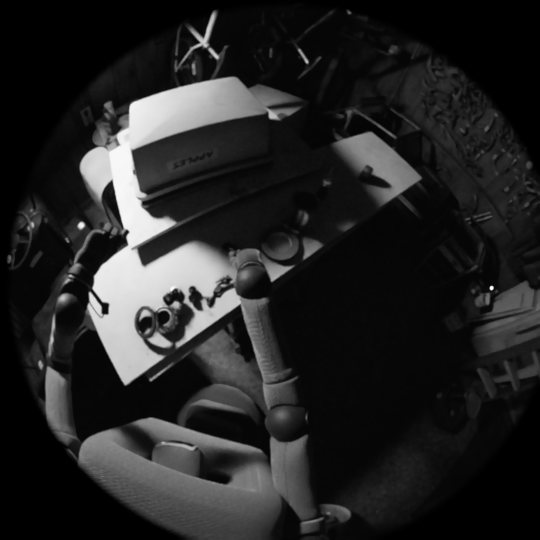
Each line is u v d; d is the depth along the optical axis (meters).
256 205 0.881
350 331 1.853
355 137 1.147
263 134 0.731
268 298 0.475
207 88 0.695
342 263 2.048
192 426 0.929
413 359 1.843
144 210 0.749
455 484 1.383
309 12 1.337
